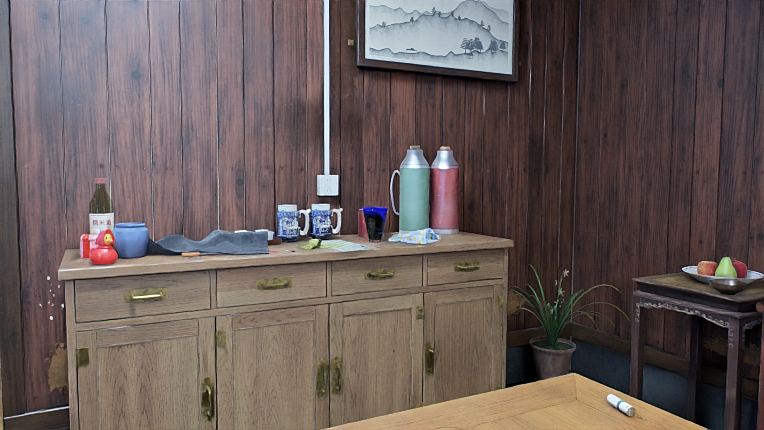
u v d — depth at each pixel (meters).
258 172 2.278
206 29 2.148
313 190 2.394
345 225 2.475
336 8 2.390
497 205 2.865
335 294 1.947
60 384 1.994
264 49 2.258
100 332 1.609
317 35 2.359
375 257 2.012
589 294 3.043
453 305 2.190
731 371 1.867
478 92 2.764
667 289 2.077
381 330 2.046
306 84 2.355
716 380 2.404
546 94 2.973
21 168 1.898
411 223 2.399
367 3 2.414
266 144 2.286
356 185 2.488
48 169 1.935
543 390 0.931
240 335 1.803
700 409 2.496
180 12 2.101
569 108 3.057
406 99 2.578
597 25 2.946
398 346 2.084
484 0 2.700
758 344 2.268
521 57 2.878
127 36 2.023
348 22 2.420
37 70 1.902
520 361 3.007
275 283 1.843
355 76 2.451
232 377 1.797
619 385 2.883
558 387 0.944
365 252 1.975
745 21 2.279
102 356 1.618
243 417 1.825
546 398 0.898
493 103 2.812
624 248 2.833
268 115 2.283
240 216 2.255
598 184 2.969
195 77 2.141
